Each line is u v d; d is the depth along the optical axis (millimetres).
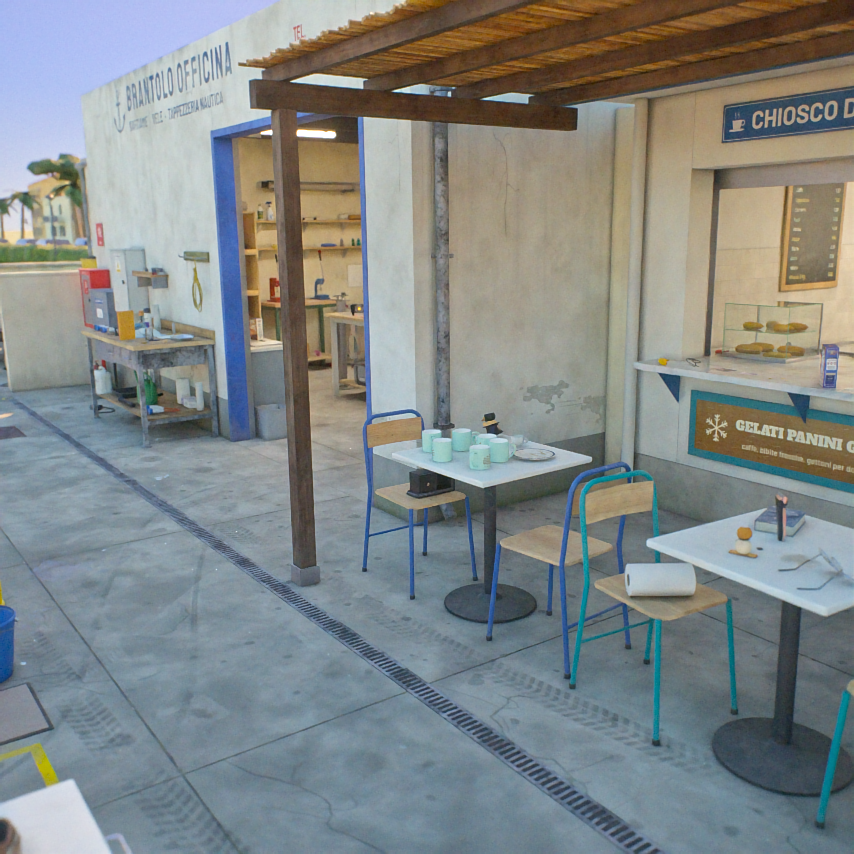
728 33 3360
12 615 3670
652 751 3048
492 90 4482
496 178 5279
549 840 2615
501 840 2617
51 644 3910
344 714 3301
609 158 5780
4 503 5973
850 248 6650
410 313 5134
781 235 6150
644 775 2917
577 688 3466
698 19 3312
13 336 10095
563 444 5981
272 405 7849
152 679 3587
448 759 3015
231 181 7223
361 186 5370
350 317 9065
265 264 11311
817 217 6312
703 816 2715
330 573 4661
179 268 8110
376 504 5751
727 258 5848
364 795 2832
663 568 3167
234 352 7487
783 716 2954
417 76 4068
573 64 4014
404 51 3781
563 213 5632
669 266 5365
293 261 4171
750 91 4776
